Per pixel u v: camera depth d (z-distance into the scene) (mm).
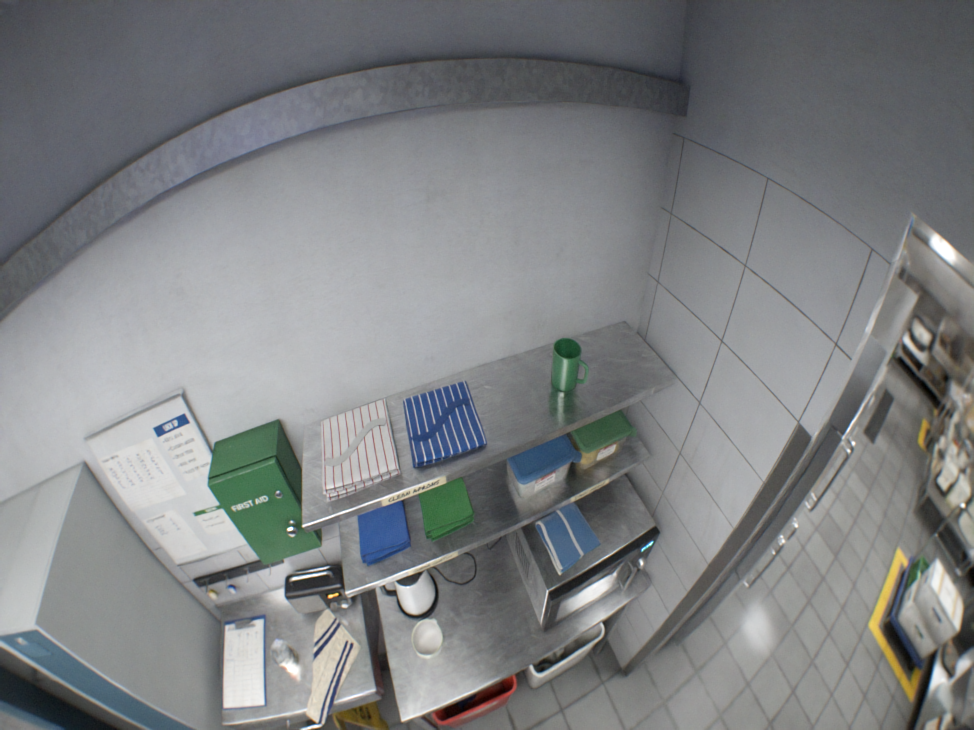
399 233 762
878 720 1184
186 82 391
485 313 975
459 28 581
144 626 657
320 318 776
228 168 520
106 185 348
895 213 380
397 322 874
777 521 1100
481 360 1054
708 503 1077
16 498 390
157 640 699
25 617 236
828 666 1609
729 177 766
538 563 1155
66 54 193
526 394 980
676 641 1827
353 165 642
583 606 1279
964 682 841
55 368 418
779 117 579
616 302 1170
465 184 768
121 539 664
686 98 802
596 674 1882
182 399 668
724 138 744
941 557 1772
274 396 813
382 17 514
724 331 906
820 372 634
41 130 214
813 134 512
